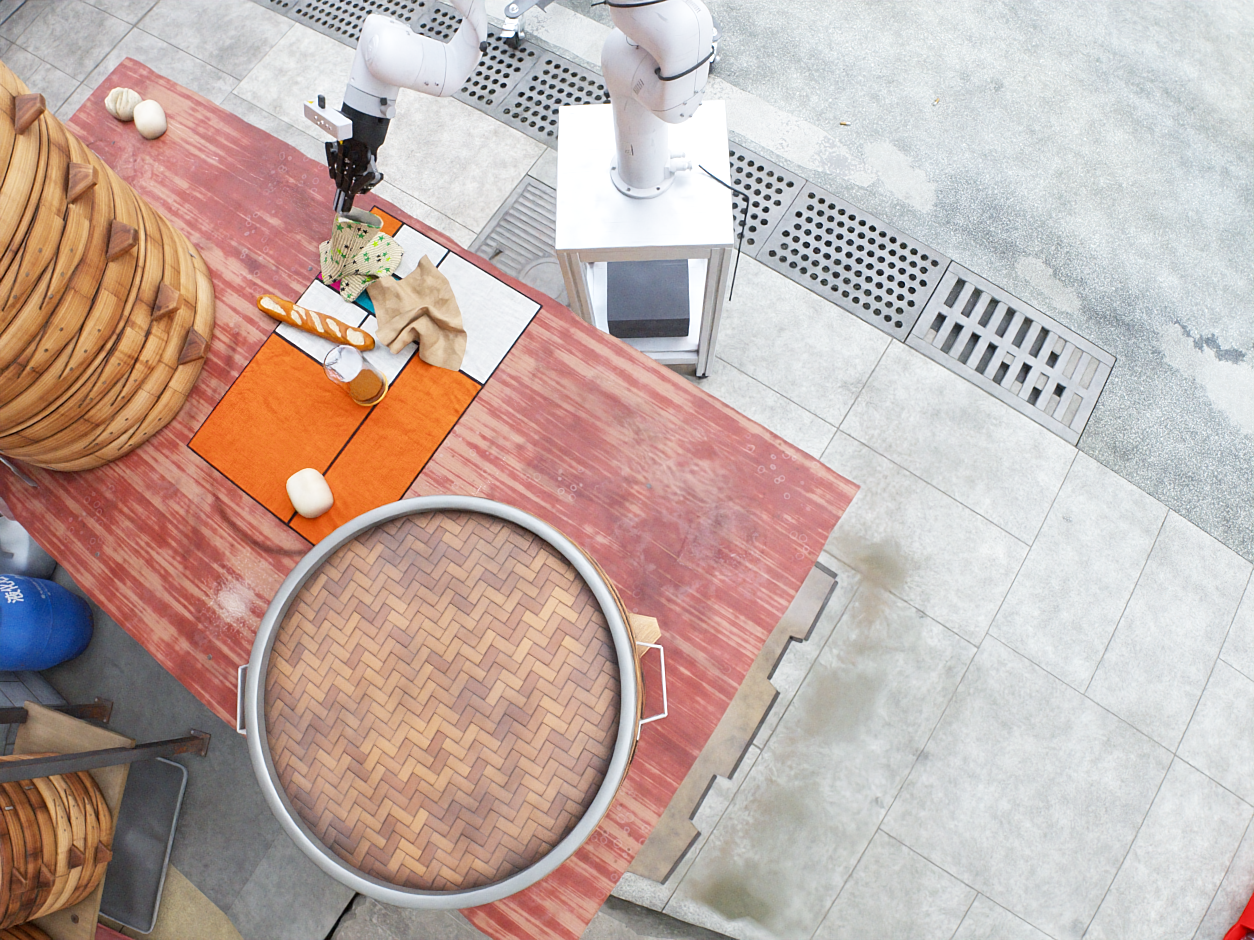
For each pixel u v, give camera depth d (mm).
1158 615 1707
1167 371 1858
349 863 846
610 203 1306
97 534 1175
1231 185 1990
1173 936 1517
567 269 1358
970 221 1992
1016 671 1697
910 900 1586
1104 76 2101
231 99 2240
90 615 1831
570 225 1299
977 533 1782
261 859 1675
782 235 2039
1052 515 1783
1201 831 1574
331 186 1316
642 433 1169
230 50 2297
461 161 2121
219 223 1312
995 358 1891
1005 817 1617
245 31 2314
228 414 1212
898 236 1991
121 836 1697
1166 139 2037
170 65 2302
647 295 1707
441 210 2083
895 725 1684
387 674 876
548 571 915
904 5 2195
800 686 1718
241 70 2270
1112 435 1823
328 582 926
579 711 868
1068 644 1705
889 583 1763
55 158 866
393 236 1279
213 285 1279
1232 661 1667
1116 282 1927
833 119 2094
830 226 2008
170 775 1731
